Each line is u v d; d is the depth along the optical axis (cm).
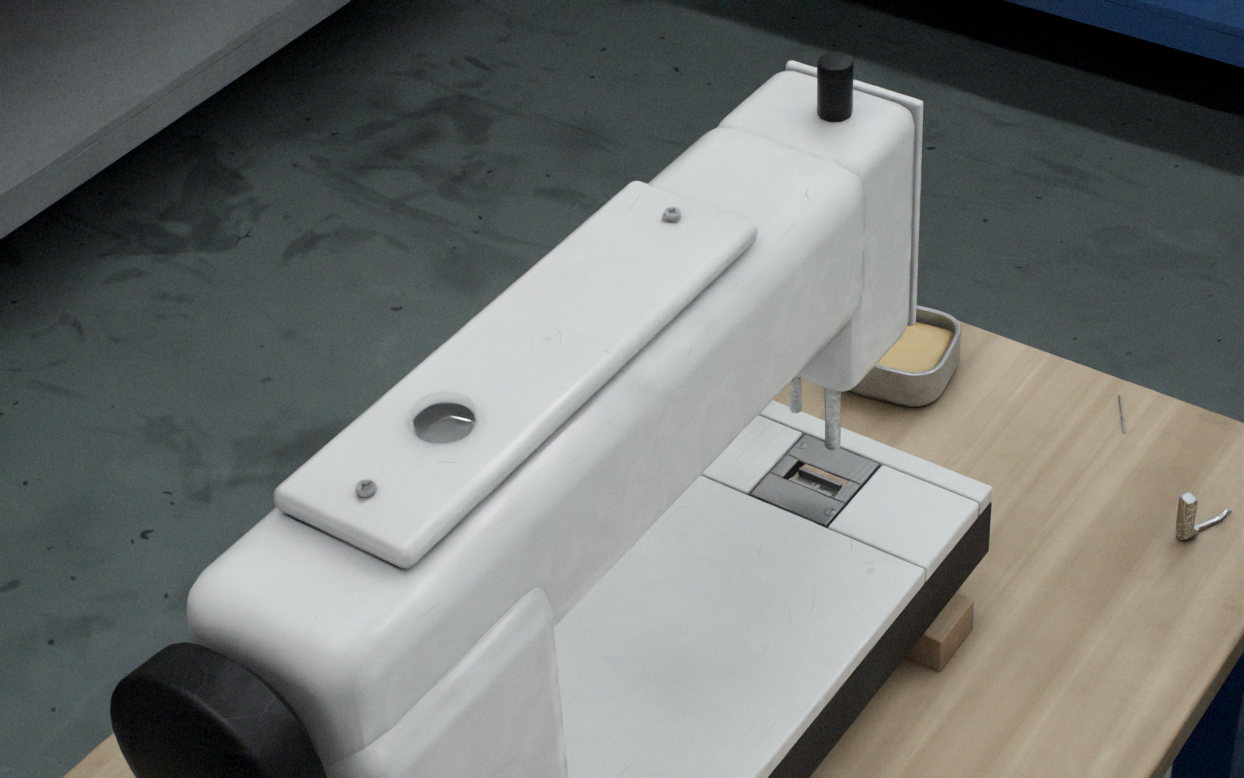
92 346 269.9
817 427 132.5
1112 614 130.0
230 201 292.5
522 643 93.8
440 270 278.7
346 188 293.6
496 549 91.7
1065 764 121.5
